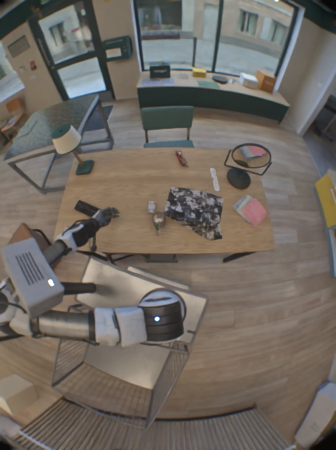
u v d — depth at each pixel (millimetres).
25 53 1014
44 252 426
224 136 2003
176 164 940
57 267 1494
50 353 1155
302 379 864
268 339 1165
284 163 1849
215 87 1756
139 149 992
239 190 872
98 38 1249
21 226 1175
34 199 1791
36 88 1785
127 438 509
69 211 866
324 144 2062
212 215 820
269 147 1946
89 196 892
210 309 1330
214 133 2024
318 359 927
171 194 872
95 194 894
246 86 1823
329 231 1376
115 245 793
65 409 717
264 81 1668
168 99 2022
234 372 1073
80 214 857
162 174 919
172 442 485
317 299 1233
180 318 393
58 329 277
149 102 2075
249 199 829
